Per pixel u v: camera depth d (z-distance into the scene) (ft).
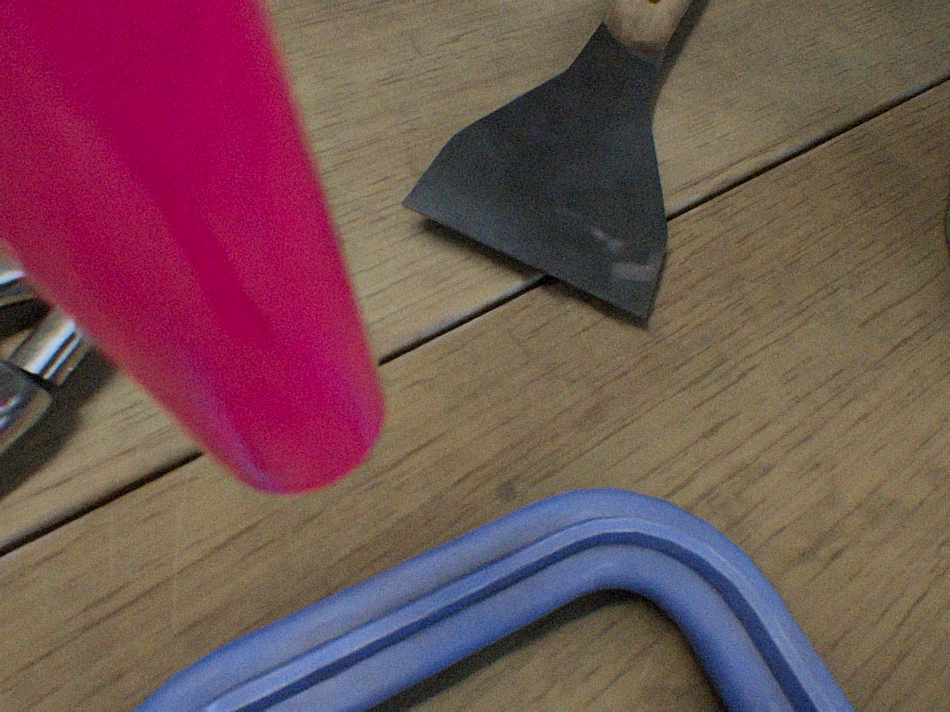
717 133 0.670
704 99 0.694
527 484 0.456
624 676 0.405
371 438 0.176
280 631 0.348
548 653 0.405
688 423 0.499
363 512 0.431
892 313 0.584
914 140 0.712
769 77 0.730
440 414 0.473
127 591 0.388
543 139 0.582
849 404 0.529
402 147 0.596
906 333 0.575
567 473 0.465
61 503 0.406
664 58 0.719
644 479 0.471
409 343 0.503
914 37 0.815
